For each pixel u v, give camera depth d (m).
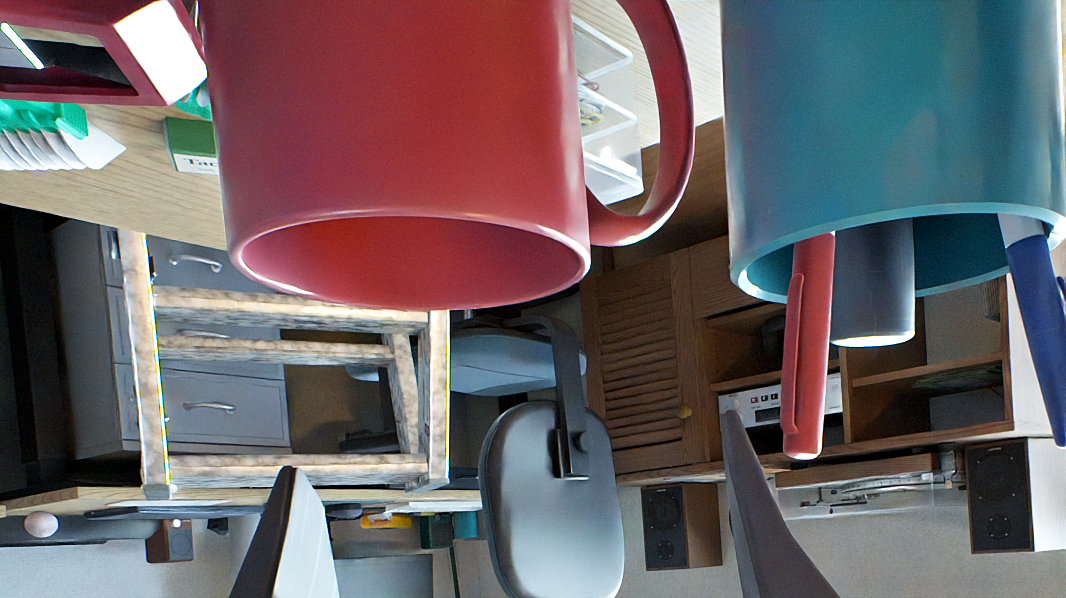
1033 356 0.252
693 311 2.655
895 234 0.265
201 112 0.367
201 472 1.544
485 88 0.217
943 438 2.242
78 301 2.485
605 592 2.414
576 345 2.355
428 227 0.287
